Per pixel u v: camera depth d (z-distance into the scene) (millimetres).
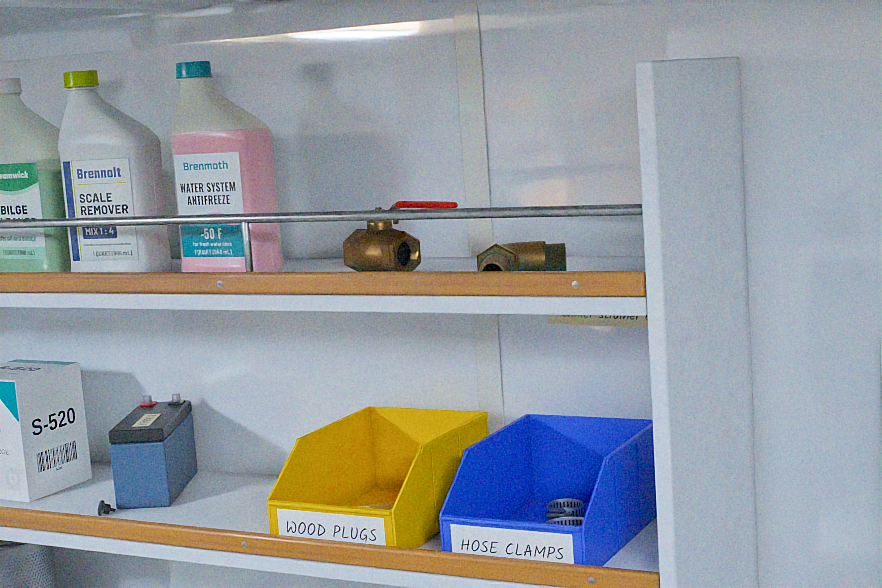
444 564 1366
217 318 1777
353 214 1354
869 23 1370
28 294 1552
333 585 1763
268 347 1749
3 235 1695
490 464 1485
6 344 1947
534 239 1566
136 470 1658
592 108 1511
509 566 1334
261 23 1677
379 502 1533
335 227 1678
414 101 1605
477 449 1457
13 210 1679
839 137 1400
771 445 1481
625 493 1418
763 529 1500
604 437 1535
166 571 1882
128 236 1586
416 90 1602
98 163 1585
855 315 1421
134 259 1589
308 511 1459
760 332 1468
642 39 1475
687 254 1282
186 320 1800
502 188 1573
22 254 1682
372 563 1403
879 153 1385
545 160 1545
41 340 1916
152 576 1894
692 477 1299
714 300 1356
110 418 1883
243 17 1685
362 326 1683
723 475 1387
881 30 1366
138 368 1847
